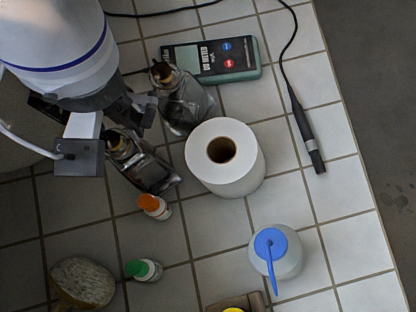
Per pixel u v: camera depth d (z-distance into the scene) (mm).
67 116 669
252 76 897
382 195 1734
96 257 828
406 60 1875
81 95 563
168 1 957
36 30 450
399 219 1712
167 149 879
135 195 856
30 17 437
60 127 727
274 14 954
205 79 887
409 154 1776
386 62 1872
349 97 1832
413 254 1681
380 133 1796
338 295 816
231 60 890
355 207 856
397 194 1736
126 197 855
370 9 1931
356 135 1793
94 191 857
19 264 825
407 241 1693
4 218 844
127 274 822
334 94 912
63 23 460
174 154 877
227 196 839
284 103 906
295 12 956
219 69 887
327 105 906
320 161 860
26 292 814
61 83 520
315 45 938
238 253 832
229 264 827
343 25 1911
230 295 814
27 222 843
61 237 837
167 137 885
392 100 1831
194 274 822
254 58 894
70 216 846
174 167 870
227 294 814
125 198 855
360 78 1853
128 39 934
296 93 911
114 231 840
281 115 899
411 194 1737
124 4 953
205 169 768
